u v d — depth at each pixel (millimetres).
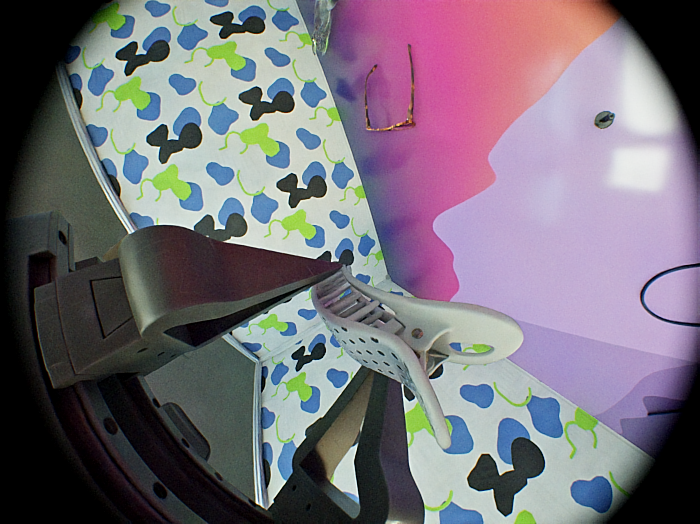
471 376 291
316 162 428
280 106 319
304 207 460
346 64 250
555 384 166
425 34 113
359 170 487
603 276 85
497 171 166
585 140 62
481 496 100
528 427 150
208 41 152
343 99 340
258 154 344
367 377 63
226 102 250
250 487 406
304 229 483
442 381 312
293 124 356
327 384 403
